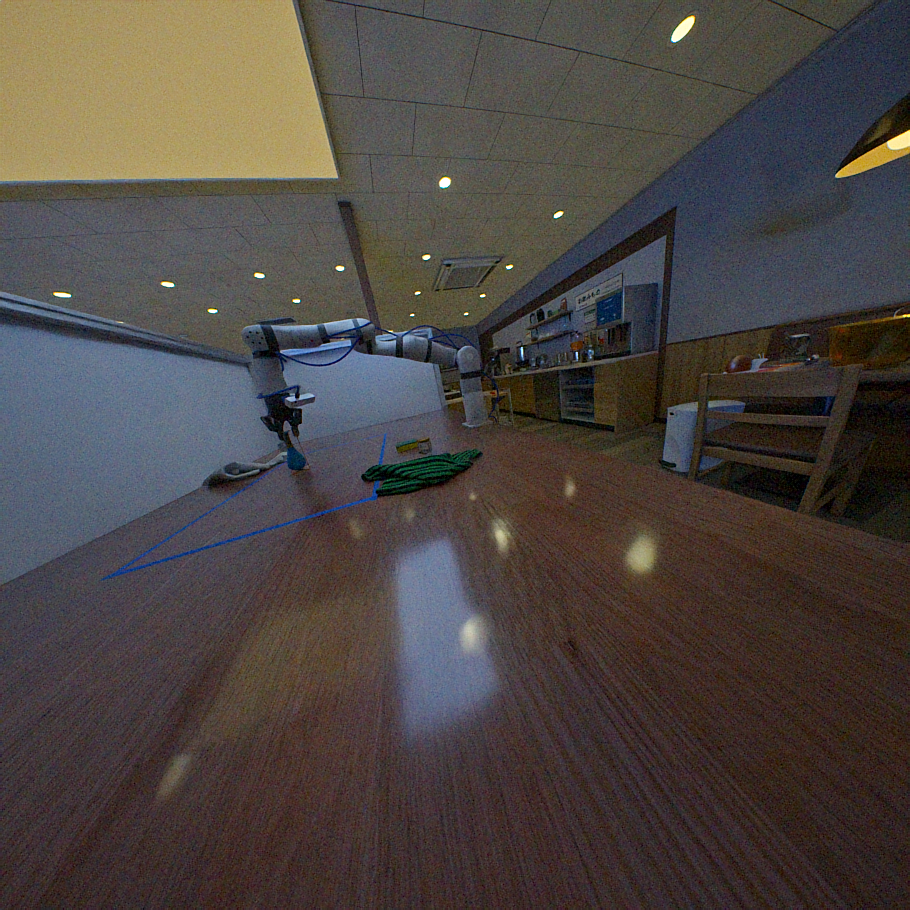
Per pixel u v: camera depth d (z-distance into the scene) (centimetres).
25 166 105.1
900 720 10.2
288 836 10.6
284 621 22.6
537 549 25.6
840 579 16.3
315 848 10.2
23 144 97.6
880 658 12.2
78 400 57.9
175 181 127.0
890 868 7.5
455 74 108.5
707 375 100.1
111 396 65.4
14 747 15.9
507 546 26.9
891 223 117.6
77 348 60.2
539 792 10.6
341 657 18.3
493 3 88.5
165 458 76.3
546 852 9.1
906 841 7.8
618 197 223.1
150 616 26.4
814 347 144.3
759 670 12.9
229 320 320.0
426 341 82.2
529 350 467.3
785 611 15.3
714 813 9.2
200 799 12.2
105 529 56.9
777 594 16.3
